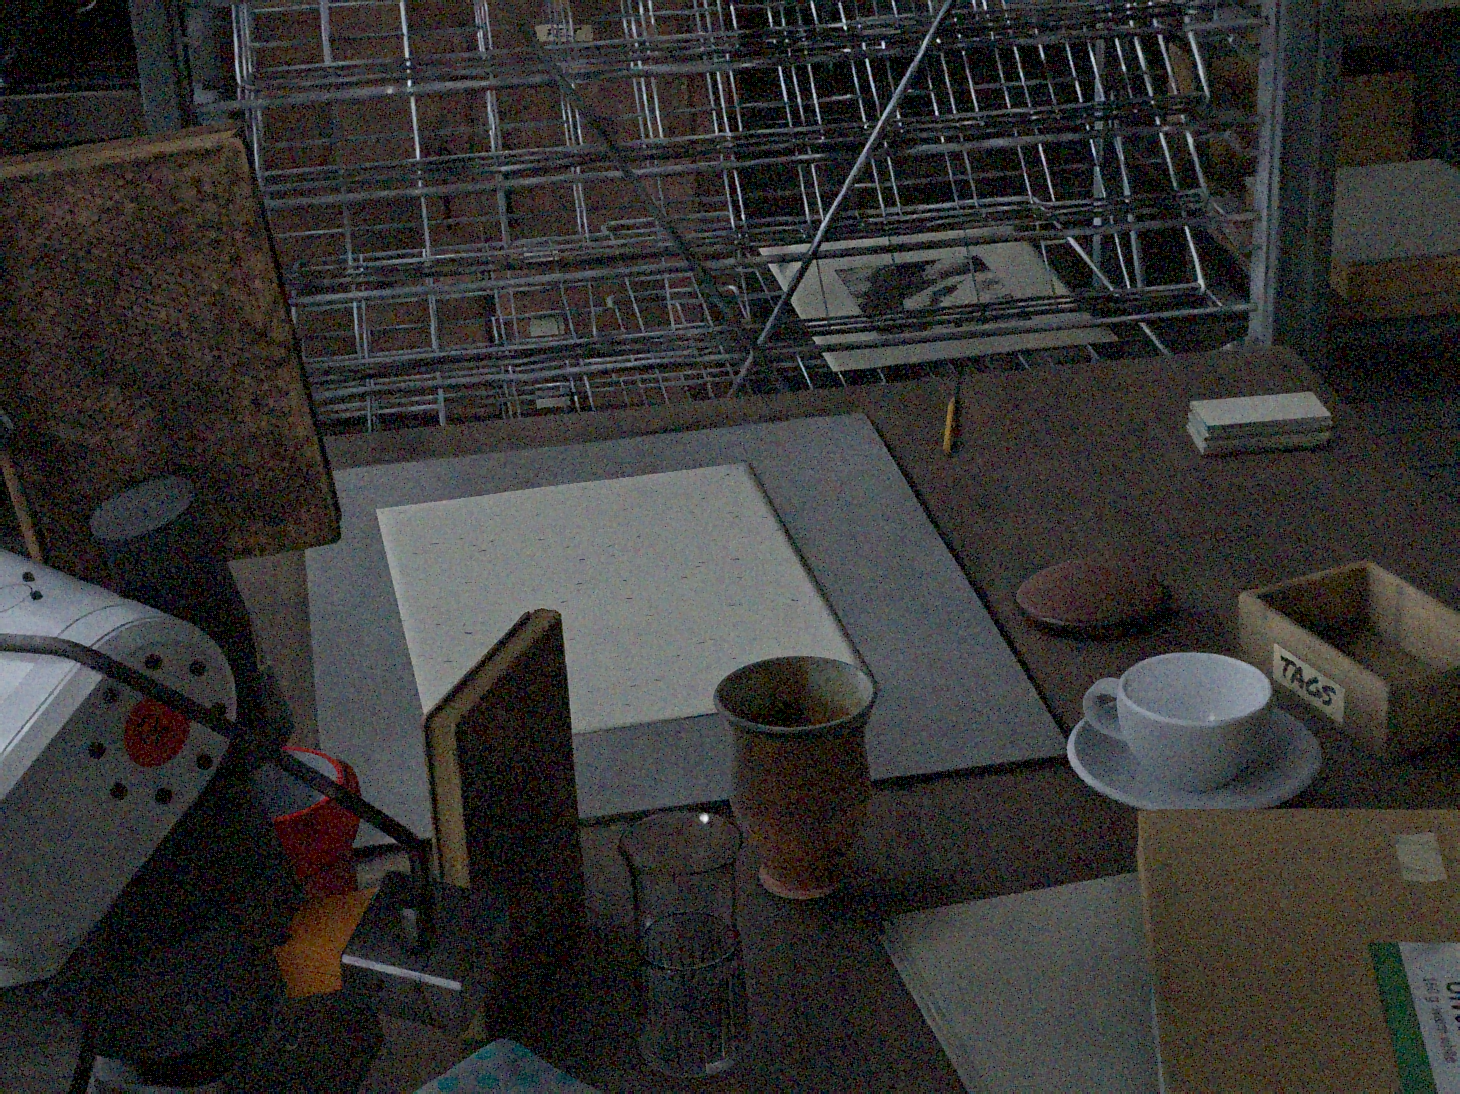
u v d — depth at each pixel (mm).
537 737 1339
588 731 1612
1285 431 1963
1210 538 1838
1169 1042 1252
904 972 1369
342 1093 914
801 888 1438
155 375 1069
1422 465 4160
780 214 5483
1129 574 1718
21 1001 2982
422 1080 1308
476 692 1282
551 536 1876
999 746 1573
